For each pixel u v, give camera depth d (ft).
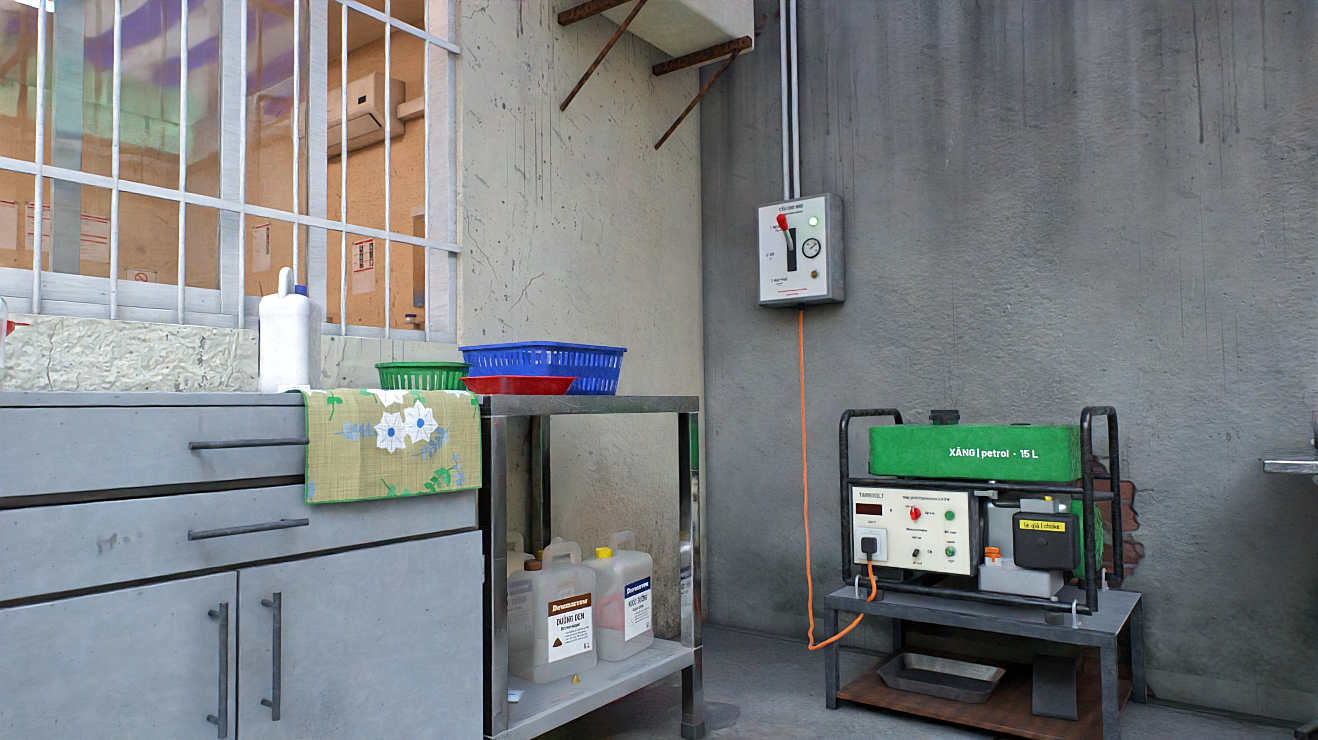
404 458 4.460
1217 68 7.344
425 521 4.619
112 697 3.343
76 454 3.274
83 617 3.272
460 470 4.758
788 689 7.862
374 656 4.325
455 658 4.753
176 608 3.551
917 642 8.783
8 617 3.078
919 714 6.864
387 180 6.773
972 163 8.581
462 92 7.428
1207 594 7.281
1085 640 6.150
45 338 4.802
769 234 9.515
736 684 8.024
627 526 9.106
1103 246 7.842
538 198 8.163
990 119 8.487
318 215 6.544
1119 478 7.429
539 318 8.112
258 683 3.826
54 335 4.838
